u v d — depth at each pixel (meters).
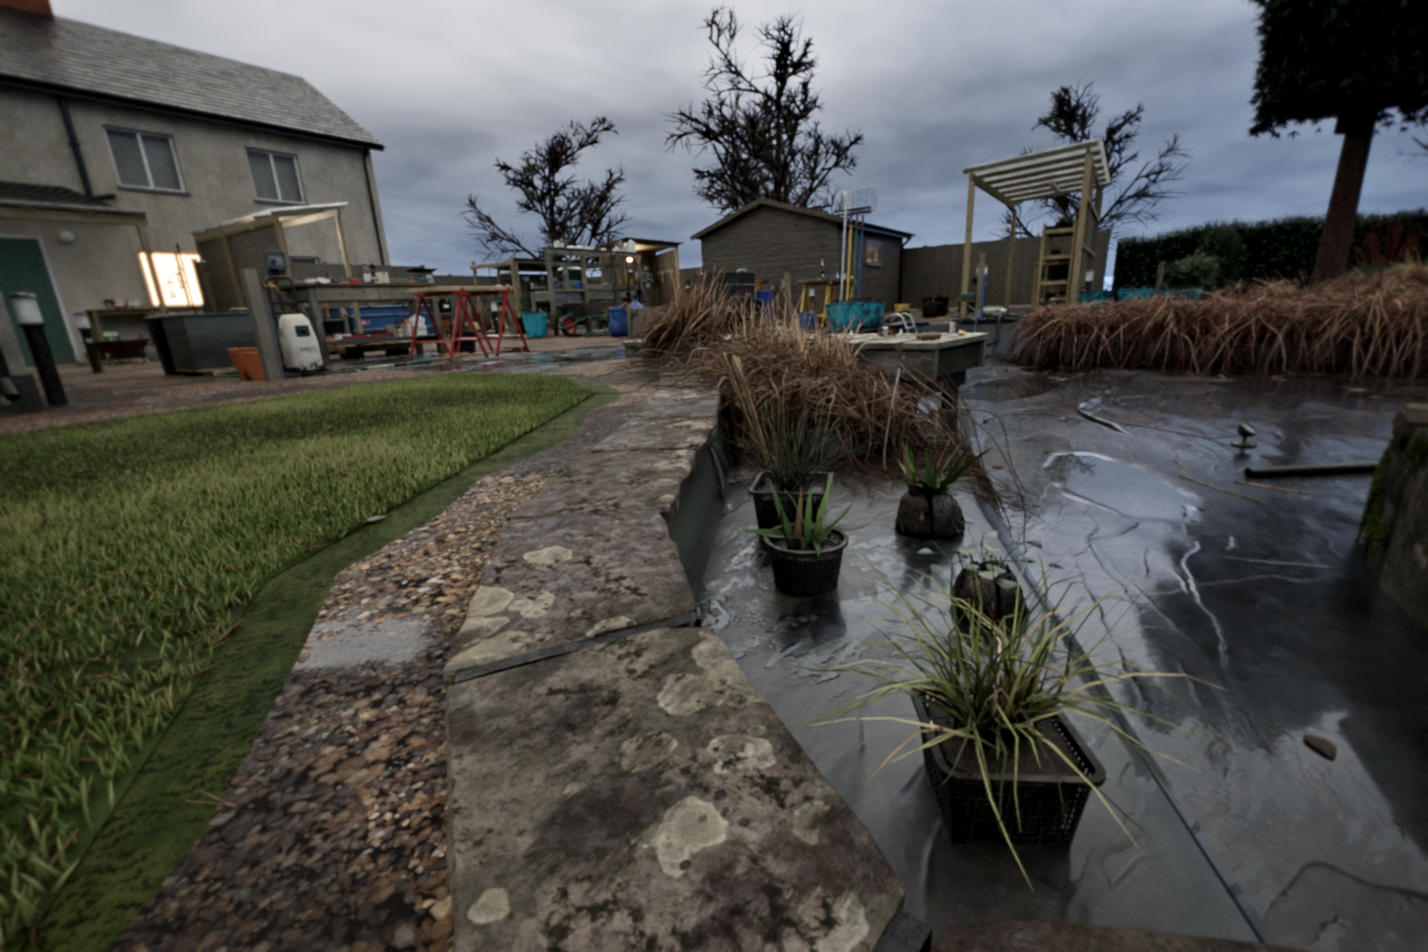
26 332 3.748
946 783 0.747
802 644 1.234
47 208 9.984
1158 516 2.408
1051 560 2.054
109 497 1.643
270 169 15.677
